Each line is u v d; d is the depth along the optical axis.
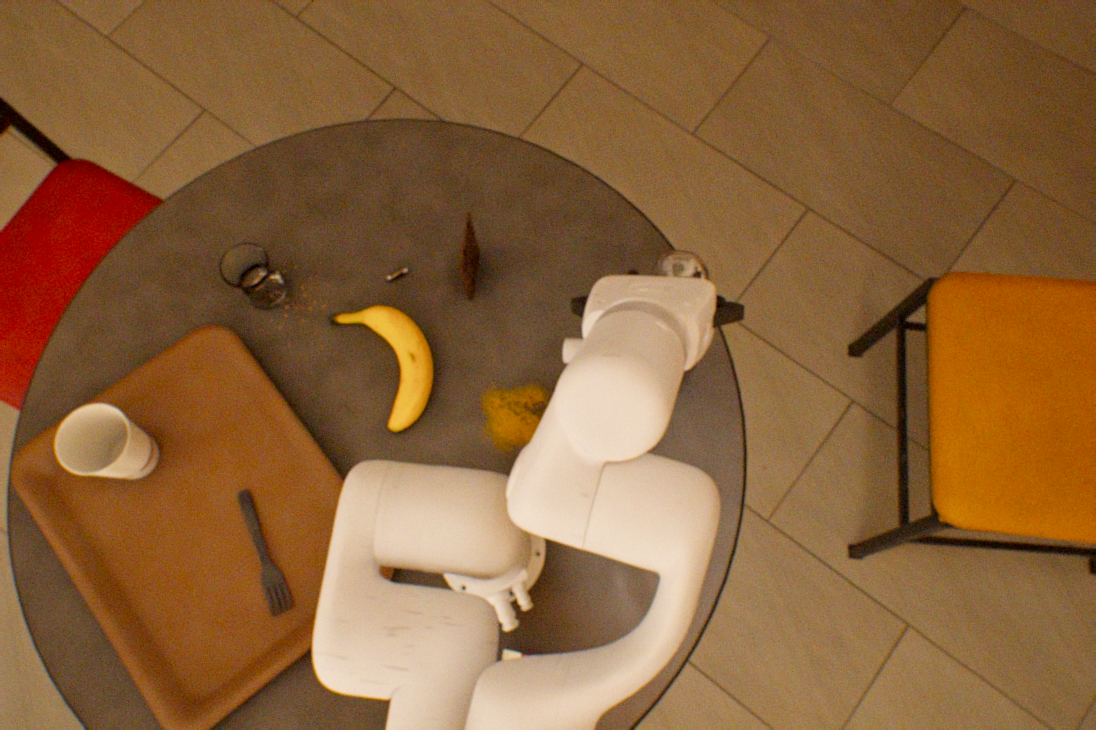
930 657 1.770
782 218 2.044
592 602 1.097
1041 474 1.401
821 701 1.752
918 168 2.067
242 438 1.168
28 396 1.197
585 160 2.104
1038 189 2.042
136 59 2.220
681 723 1.749
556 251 1.232
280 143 1.294
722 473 1.137
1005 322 1.471
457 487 0.833
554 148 2.115
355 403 1.179
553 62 2.181
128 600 1.114
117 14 2.255
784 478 1.875
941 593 1.803
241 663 1.089
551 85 2.163
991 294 1.491
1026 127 2.087
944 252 2.007
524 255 1.232
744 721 1.747
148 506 1.147
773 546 1.837
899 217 2.035
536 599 1.100
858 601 1.802
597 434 0.589
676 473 0.616
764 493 1.868
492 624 0.818
